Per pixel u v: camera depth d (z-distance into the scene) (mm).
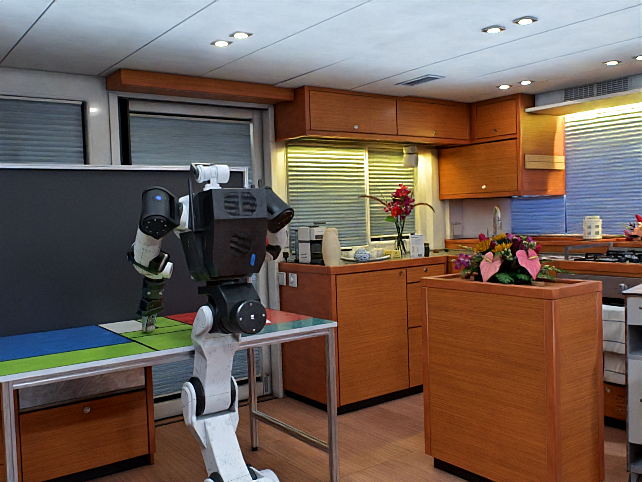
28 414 2843
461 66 3631
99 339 2544
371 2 2457
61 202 2806
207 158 4118
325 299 3893
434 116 4651
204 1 2382
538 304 2525
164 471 3138
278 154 4293
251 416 3362
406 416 3851
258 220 2127
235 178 3316
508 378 2662
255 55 3213
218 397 2319
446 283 2910
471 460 2851
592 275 3558
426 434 3068
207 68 3460
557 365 2492
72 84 3486
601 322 2679
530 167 4575
